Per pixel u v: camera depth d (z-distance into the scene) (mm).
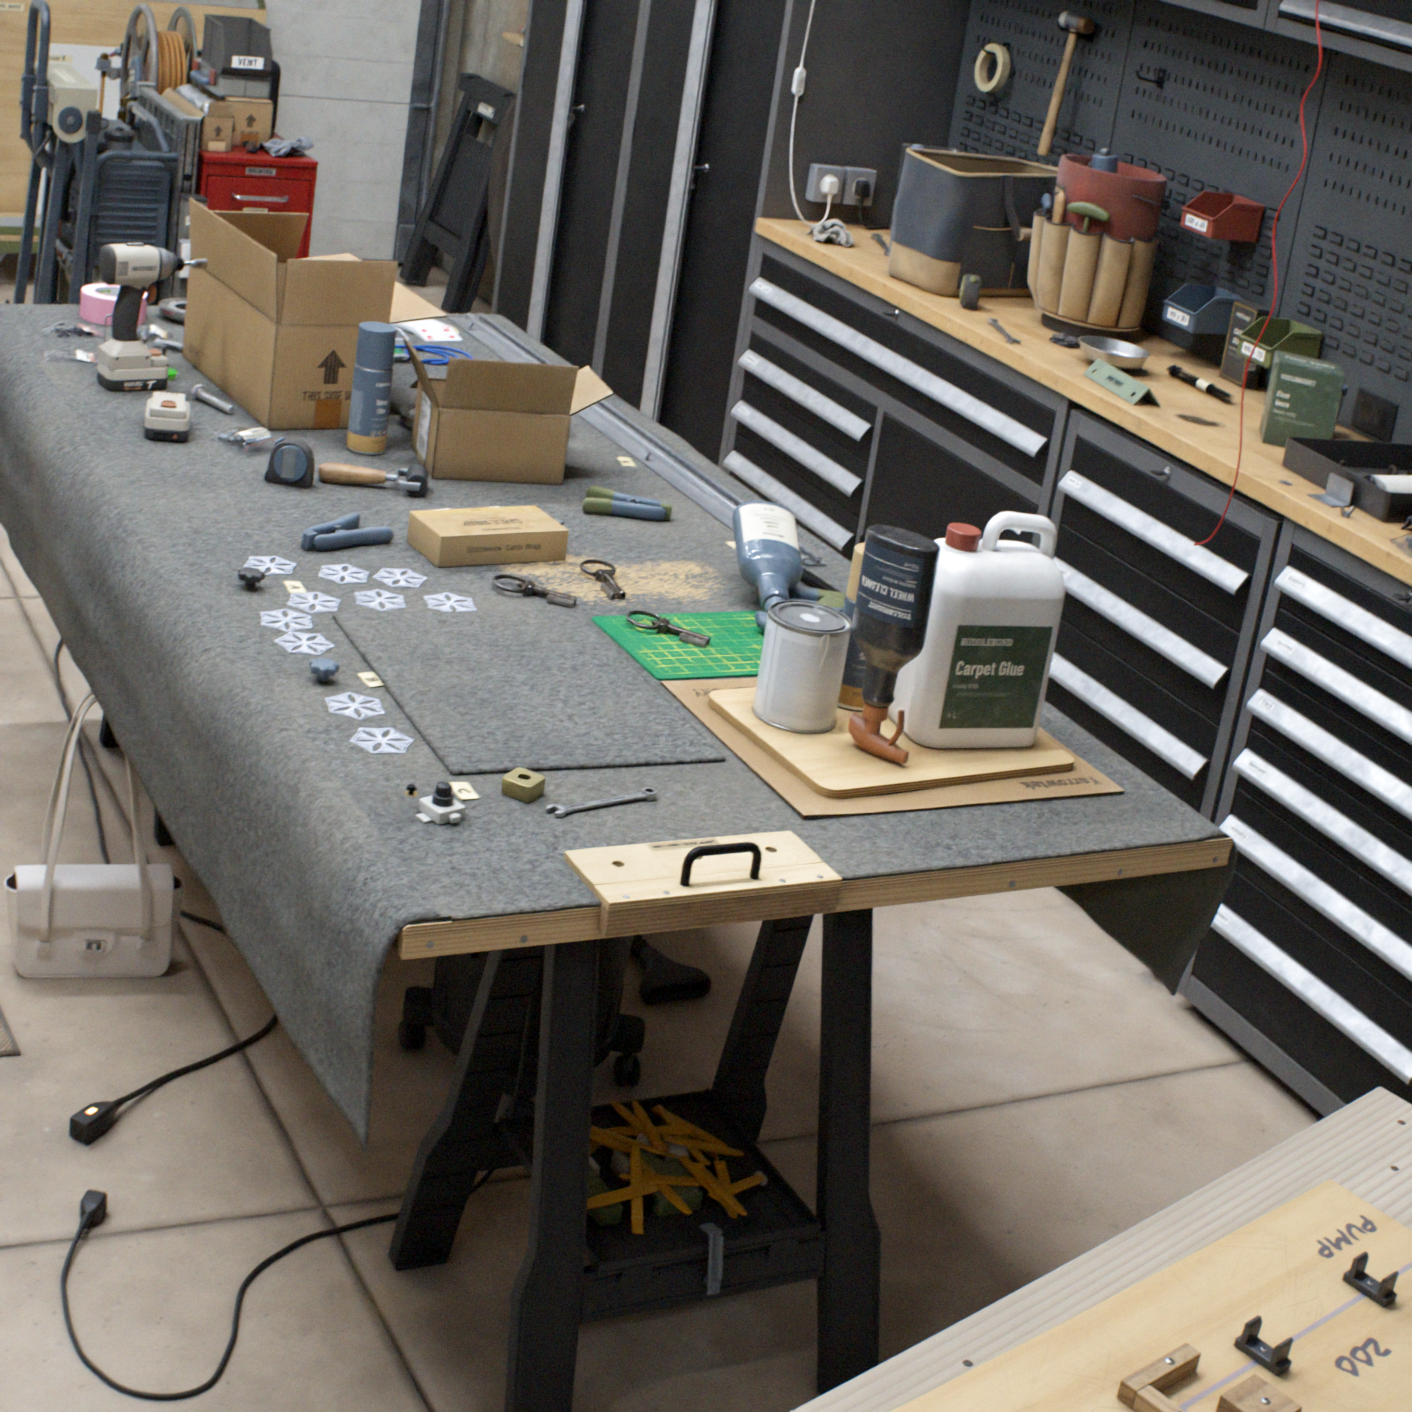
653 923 2438
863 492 5149
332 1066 2499
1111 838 2793
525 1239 3233
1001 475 4663
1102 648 4385
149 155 5873
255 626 2971
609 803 2638
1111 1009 4171
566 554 3441
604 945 3460
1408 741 3618
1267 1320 1311
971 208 4906
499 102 8162
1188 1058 4043
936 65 5588
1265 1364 1266
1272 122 4610
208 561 3165
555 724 2823
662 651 3122
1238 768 3997
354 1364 2912
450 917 2343
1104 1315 1293
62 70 5923
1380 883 3723
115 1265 3008
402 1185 3303
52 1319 2879
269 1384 2845
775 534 3360
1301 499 3869
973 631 2872
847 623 2908
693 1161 3042
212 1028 3606
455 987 3500
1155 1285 1329
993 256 4998
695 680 3041
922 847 2679
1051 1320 1303
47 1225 3059
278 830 2592
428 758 2681
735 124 5616
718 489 3866
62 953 3644
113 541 3244
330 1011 2452
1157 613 4230
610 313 6290
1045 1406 1207
